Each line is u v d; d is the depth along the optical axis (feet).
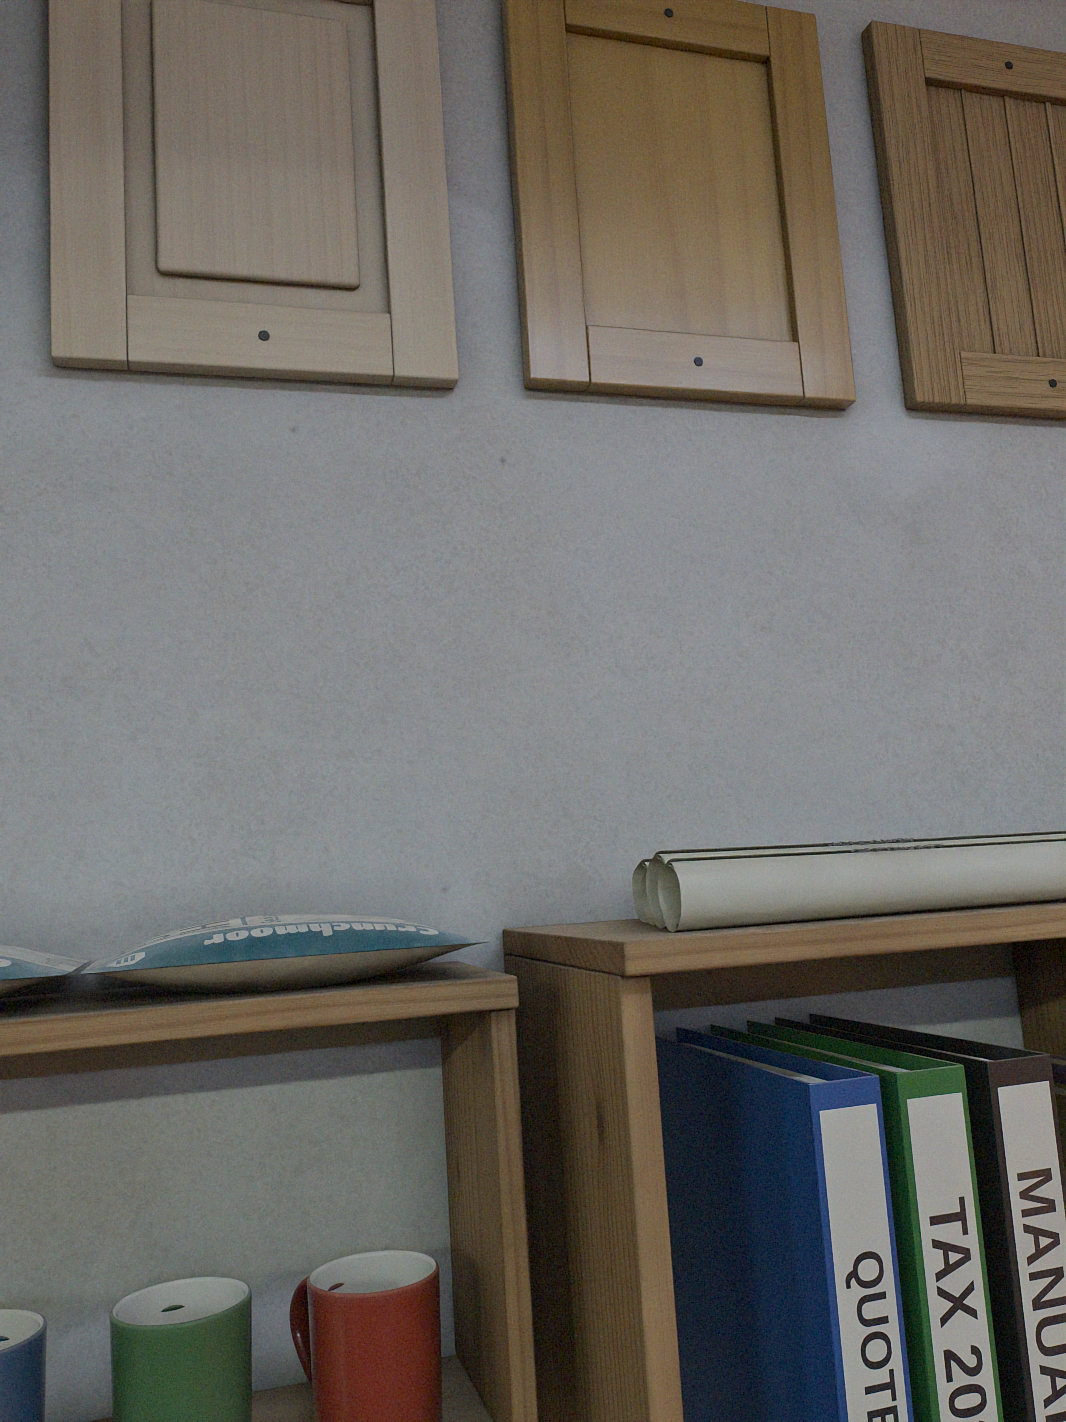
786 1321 2.163
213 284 2.854
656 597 3.088
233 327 2.817
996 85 3.631
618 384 3.090
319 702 2.792
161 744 2.675
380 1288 2.397
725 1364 2.424
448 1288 2.660
